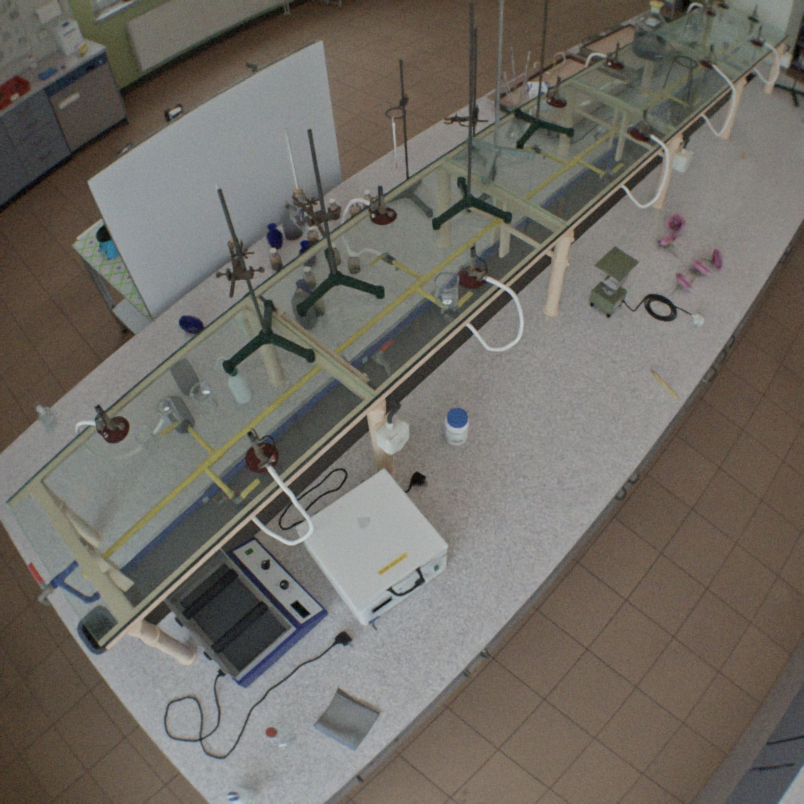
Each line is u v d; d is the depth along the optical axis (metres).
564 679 2.661
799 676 2.306
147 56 5.258
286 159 2.846
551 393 2.415
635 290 2.666
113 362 2.596
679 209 2.941
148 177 2.309
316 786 1.715
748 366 3.482
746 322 3.616
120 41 5.028
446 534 2.147
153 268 2.612
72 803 2.345
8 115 4.116
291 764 1.755
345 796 2.423
